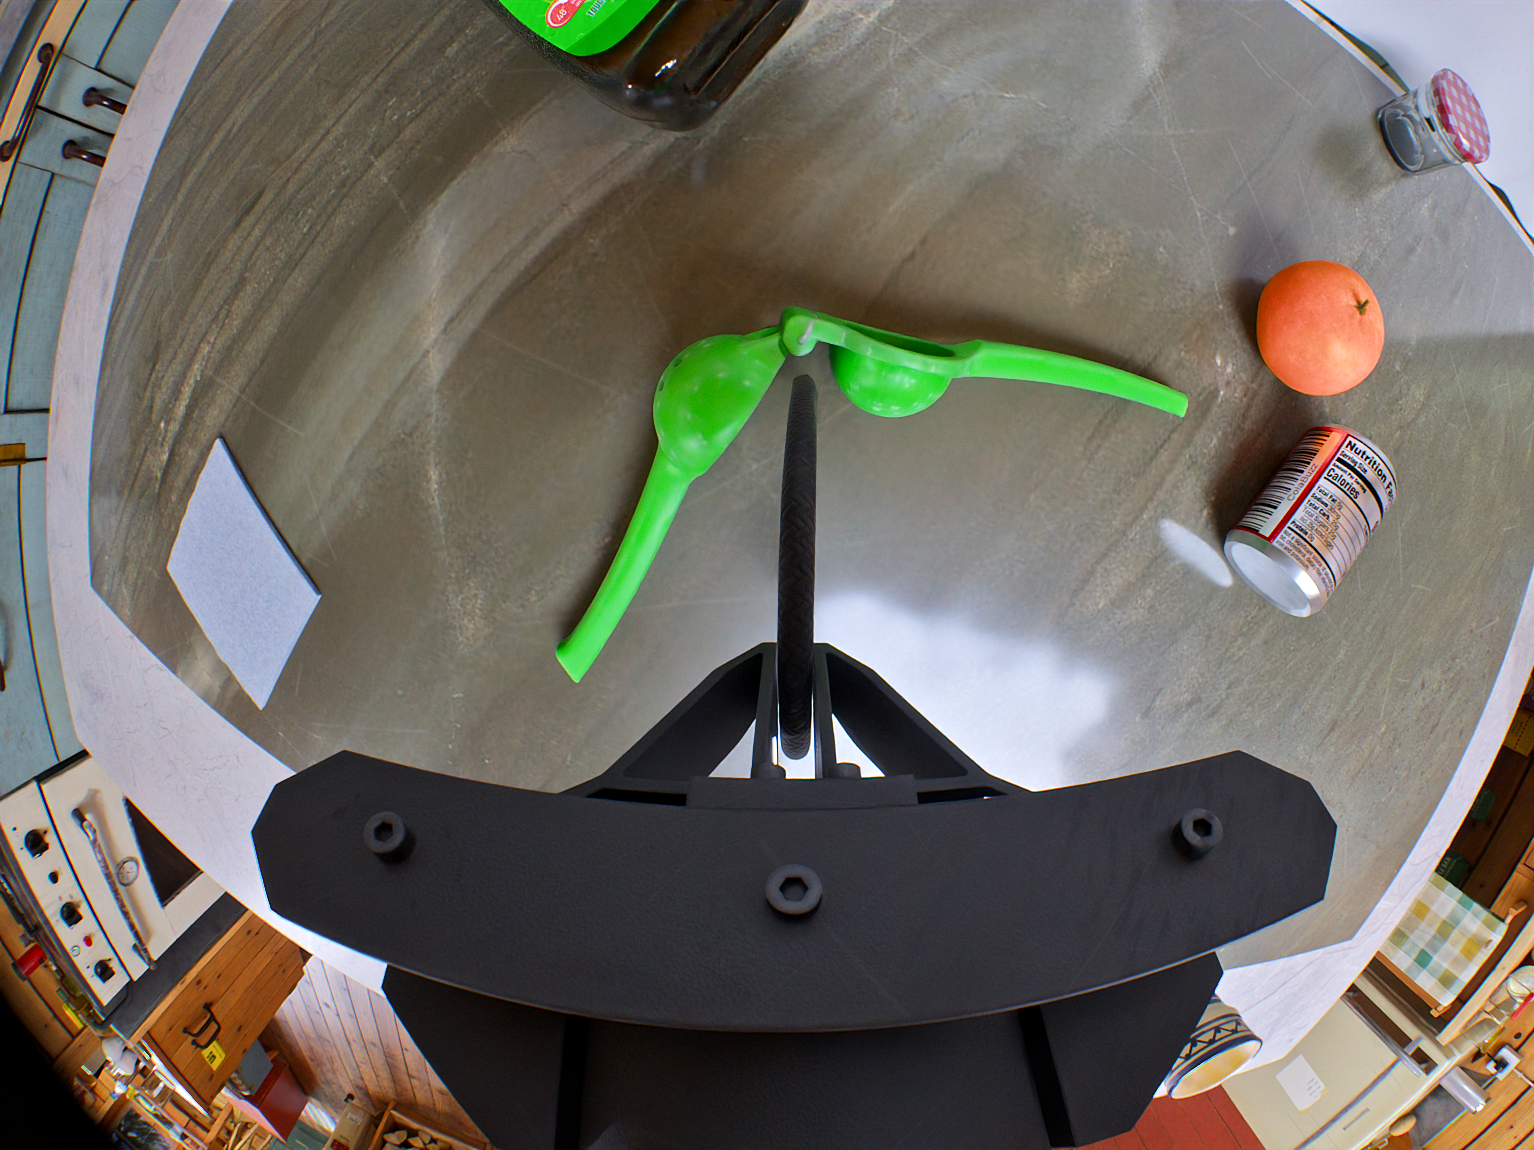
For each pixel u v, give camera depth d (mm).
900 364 211
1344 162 300
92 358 190
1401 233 310
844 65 258
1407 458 320
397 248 235
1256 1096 710
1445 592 338
